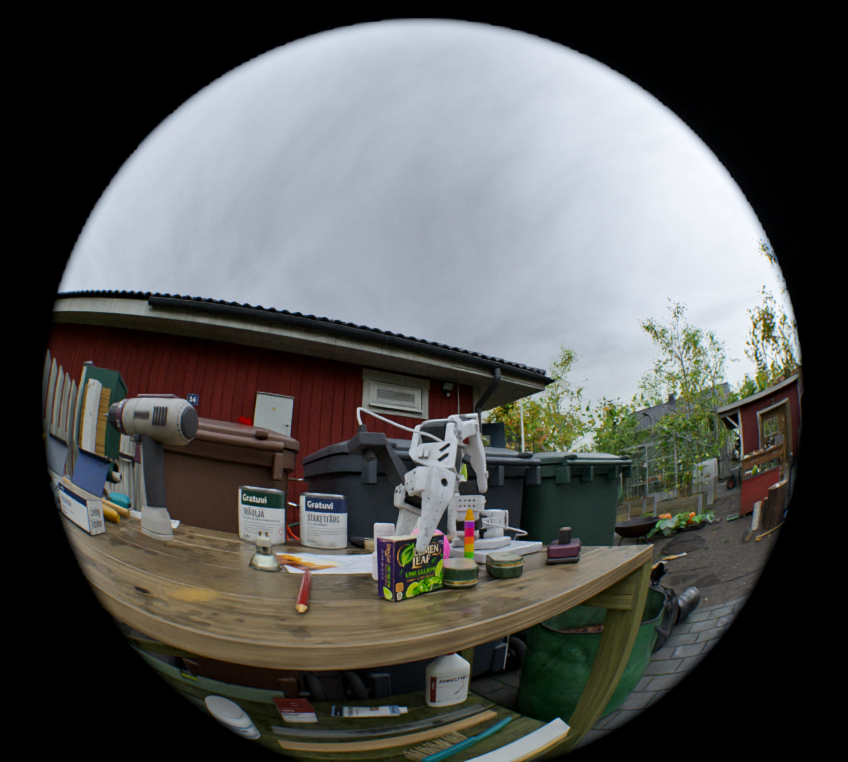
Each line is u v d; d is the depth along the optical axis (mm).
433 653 221
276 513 614
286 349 3732
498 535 625
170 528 283
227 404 3312
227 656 142
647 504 6877
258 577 340
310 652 178
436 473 382
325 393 3927
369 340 3795
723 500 4558
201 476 743
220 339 3353
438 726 464
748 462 3263
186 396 3064
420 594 354
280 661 163
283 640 178
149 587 167
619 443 11100
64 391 652
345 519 696
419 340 4089
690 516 3393
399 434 4271
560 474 1334
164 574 223
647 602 808
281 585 328
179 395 3017
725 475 8188
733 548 1521
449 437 433
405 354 4041
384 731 419
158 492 279
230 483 784
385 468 427
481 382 4849
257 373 3565
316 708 497
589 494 1465
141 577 178
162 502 281
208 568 314
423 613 282
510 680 976
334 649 187
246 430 816
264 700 443
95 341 2336
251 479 817
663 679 454
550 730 320
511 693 851
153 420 281
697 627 715
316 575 409
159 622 120
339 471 1008
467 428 521
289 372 3763
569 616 984
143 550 266
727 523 2520
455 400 4801
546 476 1371
